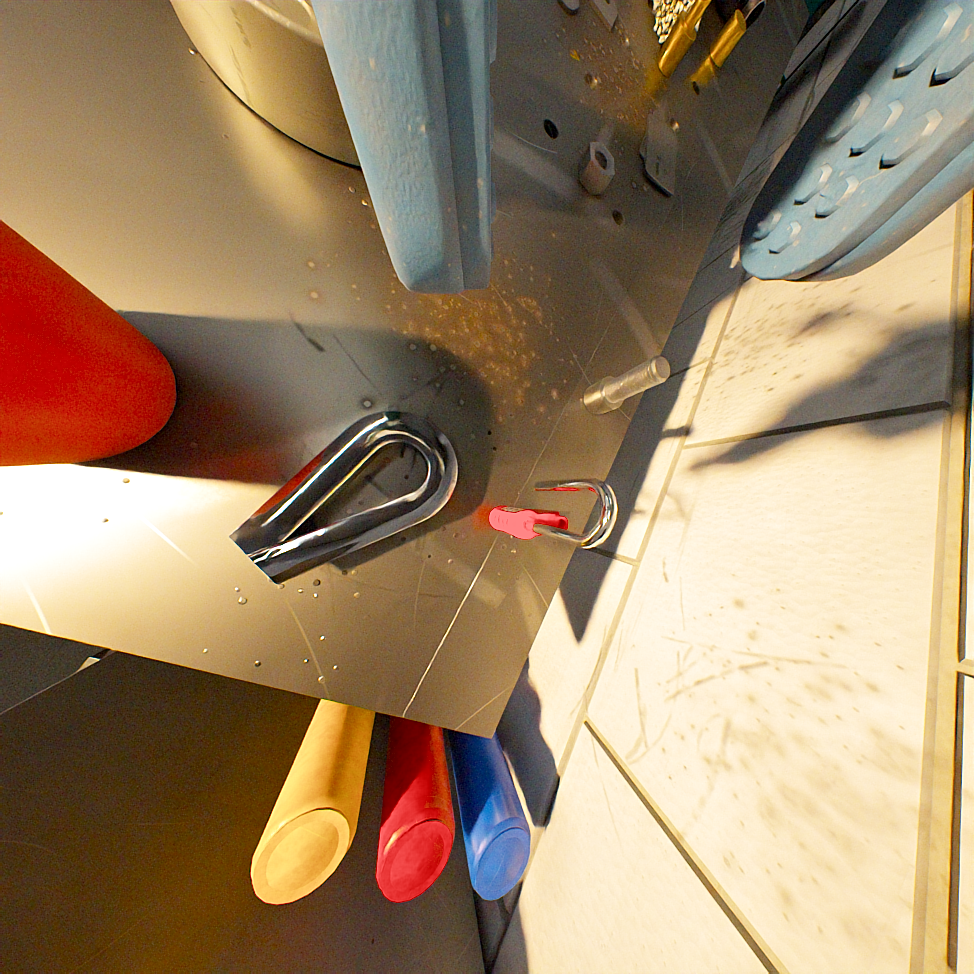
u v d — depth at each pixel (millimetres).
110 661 285
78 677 259
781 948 132
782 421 270
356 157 152
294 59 116
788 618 192
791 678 176
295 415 140
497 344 191
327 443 146
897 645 150
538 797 270
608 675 278
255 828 226
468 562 176
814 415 249
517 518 142
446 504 171
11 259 66
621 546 358
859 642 161
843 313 278
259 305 136
